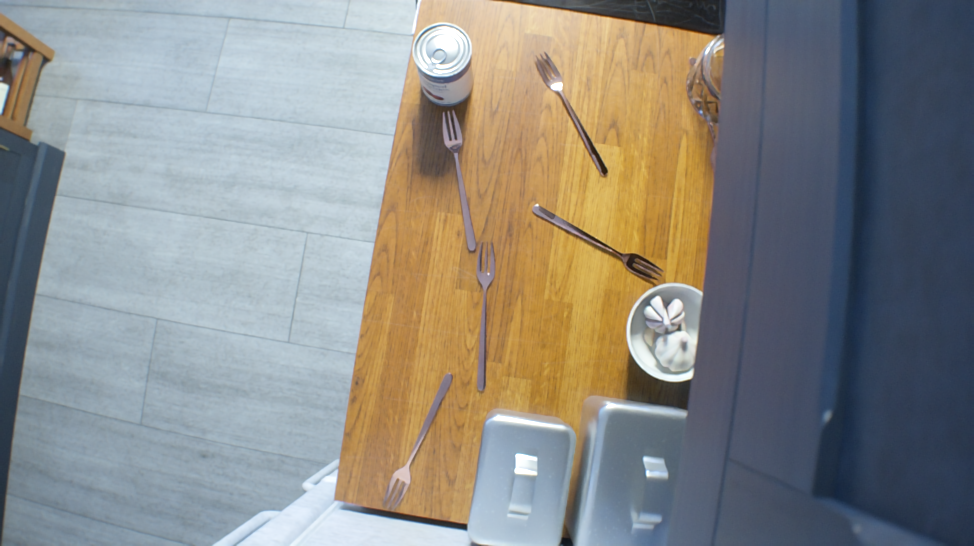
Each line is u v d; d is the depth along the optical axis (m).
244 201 1.875
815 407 0.243
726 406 0.342
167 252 1.858
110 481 1.774
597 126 0.959
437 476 0.898
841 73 0.258
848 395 0.235
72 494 1.768
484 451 0.790
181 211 1.873
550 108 0.962
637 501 0.748
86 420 1.796
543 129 0.958
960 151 0.185
